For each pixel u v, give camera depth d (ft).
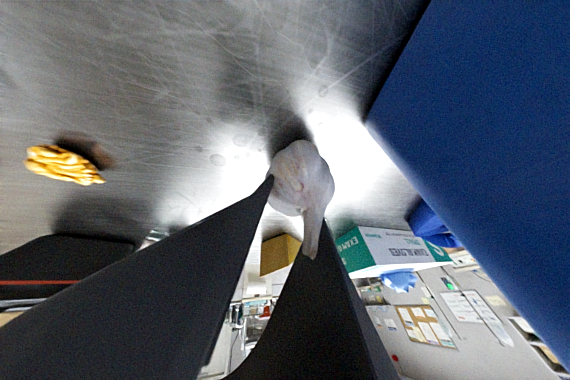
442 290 8.009
